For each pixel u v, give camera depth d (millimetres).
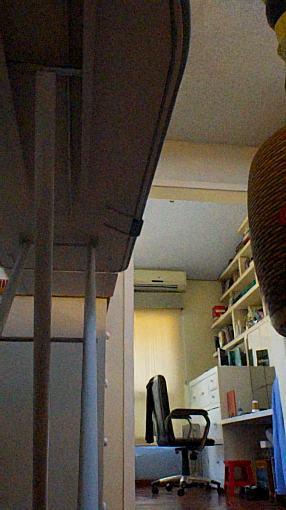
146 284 6138
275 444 2995
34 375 706
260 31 2390
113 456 2300
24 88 625
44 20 527
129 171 813
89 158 776
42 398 715
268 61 2576
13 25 533
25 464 1324
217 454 4514
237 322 5228
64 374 1447
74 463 1342
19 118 681
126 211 948
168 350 5887
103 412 1414
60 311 1532
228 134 3166
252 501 3452
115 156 771
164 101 649
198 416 5290
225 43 2458
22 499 1286
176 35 548
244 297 4924
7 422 1365
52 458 1340
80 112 671
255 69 2629
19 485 1299
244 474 4171
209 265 6187
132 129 707
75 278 1343
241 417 3878
